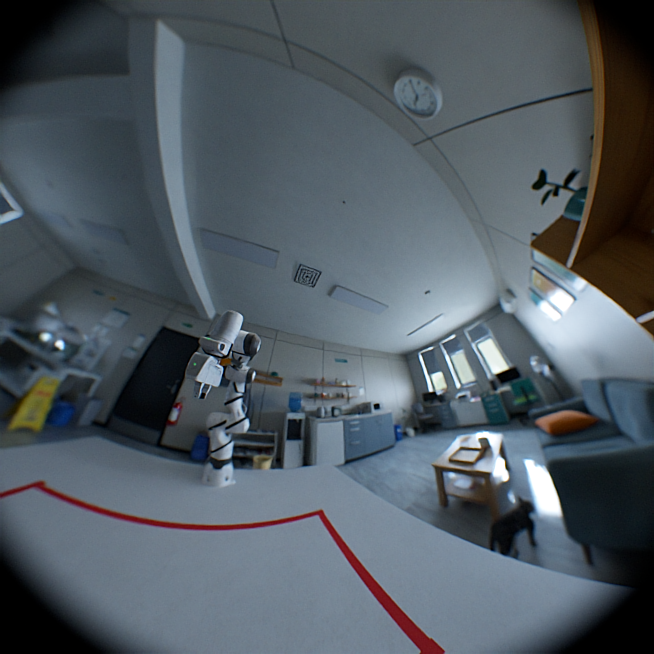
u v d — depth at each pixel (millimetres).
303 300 2353
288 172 880
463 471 495
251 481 388
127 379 979
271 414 2028
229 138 553
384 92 285
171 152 434
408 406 3487
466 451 705
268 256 1594
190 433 1183
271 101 396
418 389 3985
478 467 448
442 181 837
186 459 863
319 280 1999
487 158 315
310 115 513
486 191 529
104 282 1197
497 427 1307
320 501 316
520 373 1555
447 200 975
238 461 1224
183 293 2039
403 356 4919
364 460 1655
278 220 1261
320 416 2073
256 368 2431
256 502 261
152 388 1190
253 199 1040
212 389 1775
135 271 1393
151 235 1026
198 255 1455
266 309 2542
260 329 2992
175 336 1857
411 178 881
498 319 2318
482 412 1792
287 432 1749
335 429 1888
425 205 1070
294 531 165
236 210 1098
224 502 214
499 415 1425
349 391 3056
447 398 2969
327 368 3205
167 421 1080
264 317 2765
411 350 4666
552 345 822
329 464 677
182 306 2228
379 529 165
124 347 1145
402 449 1856
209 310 2305
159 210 715
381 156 763
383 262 1730
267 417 1962
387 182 946
